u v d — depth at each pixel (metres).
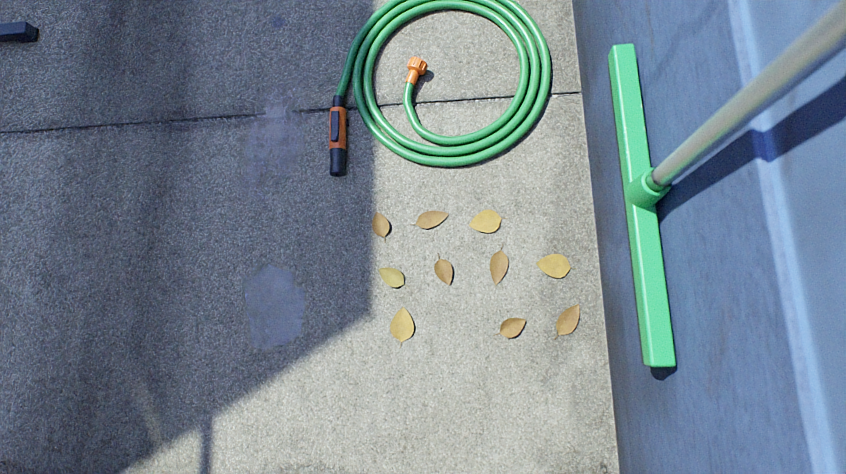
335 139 0.903
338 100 0.939
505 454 0.803
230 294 0.908
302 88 0.984
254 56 1.011
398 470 0.814
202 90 1.007
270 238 0.923
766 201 0.361
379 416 0.835
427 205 0.906
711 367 0.456
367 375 0.852
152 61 1.034
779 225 0.356
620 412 0.756
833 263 0.305
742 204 0.391
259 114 0.986
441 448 0.815
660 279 0.533
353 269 0.894
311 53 0.999
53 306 0.938
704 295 0.464
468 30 0.975
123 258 0.945
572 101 0.921
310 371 0.863
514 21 0.951
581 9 0.885
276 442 0.843
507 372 0.830
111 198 0.975
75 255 0.956
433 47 0.975
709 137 0.380
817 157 0.315
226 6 1.045
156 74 1.026
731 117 0.346
